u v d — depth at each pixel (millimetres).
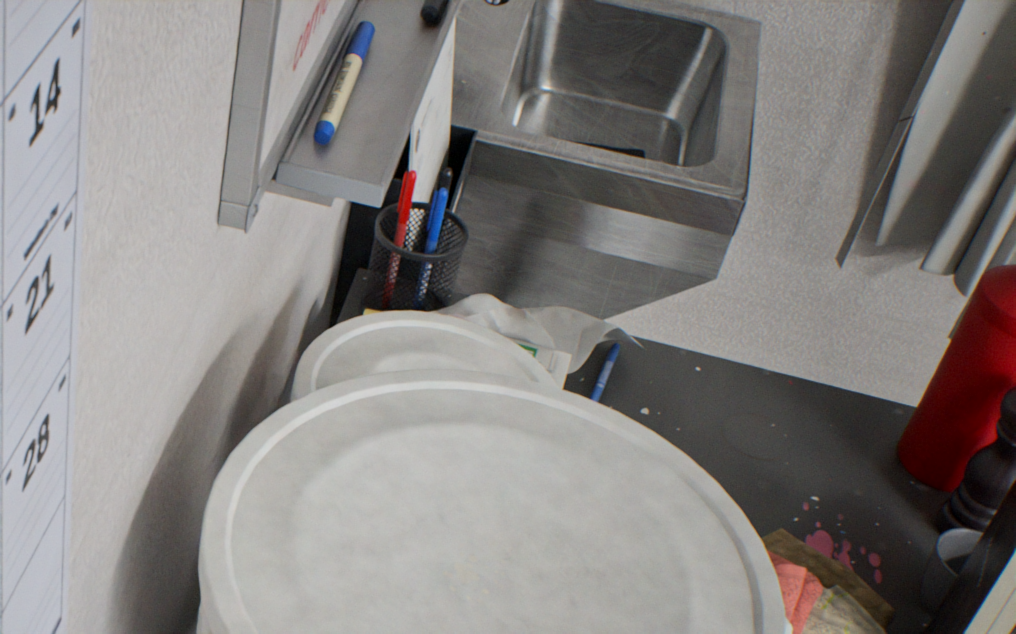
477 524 858
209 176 834
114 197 655
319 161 950
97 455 753
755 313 2353
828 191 2193
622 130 2061
